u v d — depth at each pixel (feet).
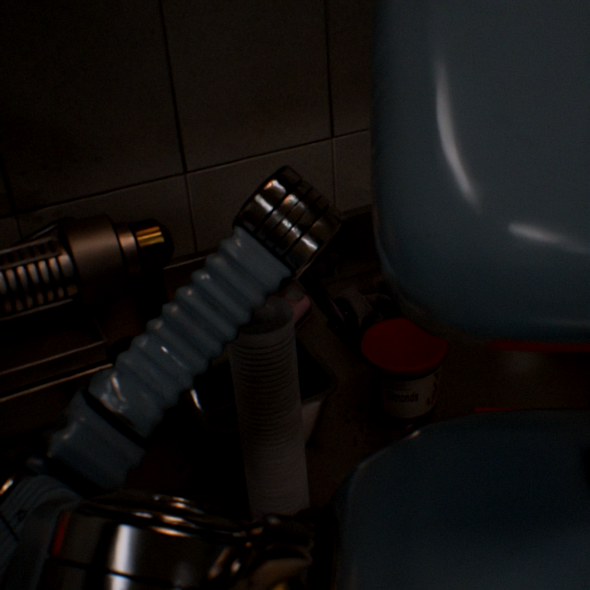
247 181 3.866
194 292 2.217
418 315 0.887
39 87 3.262
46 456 2.107
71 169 3.461
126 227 2.759
